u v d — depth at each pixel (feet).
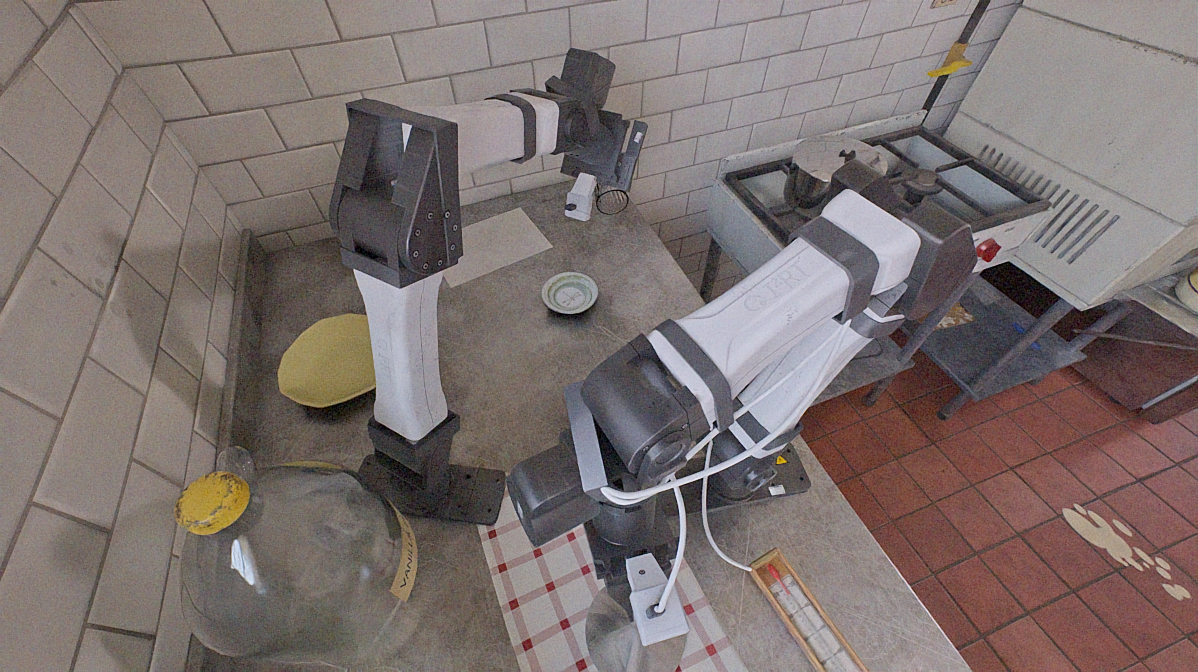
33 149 1.658
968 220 4.084
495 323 2.751
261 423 2.371
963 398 5.263
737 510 2.074
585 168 2.429
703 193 4.280
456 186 1.358
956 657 1.743
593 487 1.110
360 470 2.170
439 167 1.274
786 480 2.113
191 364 2.093
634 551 1.408
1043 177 3.995
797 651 1.755
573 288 2.873
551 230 3.251
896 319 1.367
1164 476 5.190
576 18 2.880
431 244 1.364
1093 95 3.598
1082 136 3.710
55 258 1.598
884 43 3.820
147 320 1.910
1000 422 5.587
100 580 1.412
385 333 1.517
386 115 1.261
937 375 5.998
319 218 3.191
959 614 4.402
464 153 1.431
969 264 1.214
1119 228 3.667
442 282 2.962
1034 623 4.363
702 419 1.109
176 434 1.871
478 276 2.986
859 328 1.336
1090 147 3.686
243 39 2.410
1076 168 3.791
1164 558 4.705
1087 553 4.722
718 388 1.042
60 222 1.661
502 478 2.139
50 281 1.547
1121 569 4.645
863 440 5.468
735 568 1.931
